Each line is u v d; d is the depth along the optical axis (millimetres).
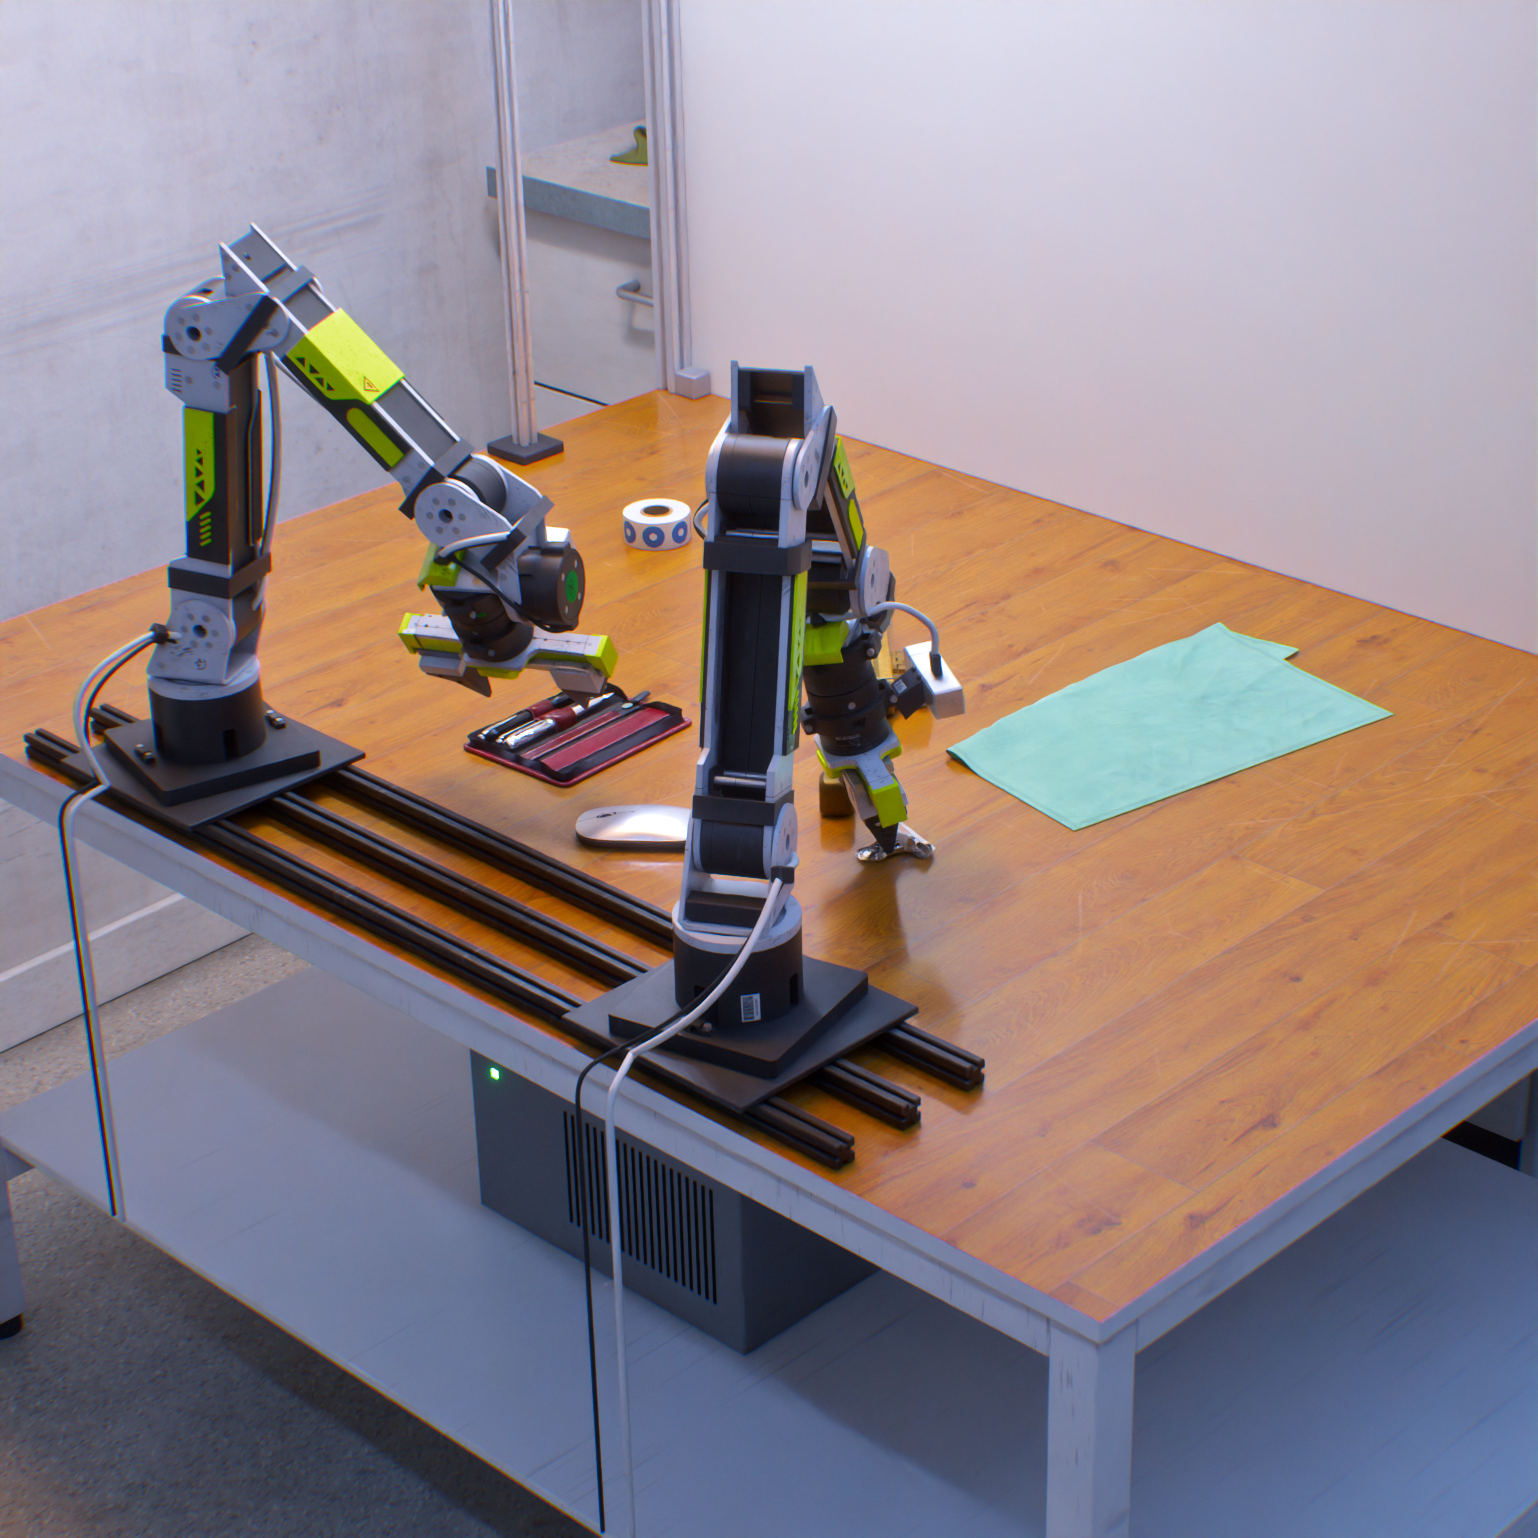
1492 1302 2939
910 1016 2374
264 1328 3332
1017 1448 2765
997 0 3161
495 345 4116
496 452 3483
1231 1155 2240
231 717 2721
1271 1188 2203
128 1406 3220
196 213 3702
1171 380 3169
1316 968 2468
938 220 3316
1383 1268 2990
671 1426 2802
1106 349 3215
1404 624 3041
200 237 3716
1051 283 3237
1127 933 2523
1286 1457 2747
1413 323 2945
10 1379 3263
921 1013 2420
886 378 3447
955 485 3384
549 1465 2758
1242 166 3020
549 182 3876
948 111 3256
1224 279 3081
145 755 2734
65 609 3137
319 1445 3158
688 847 2315
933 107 3268
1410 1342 2888
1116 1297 2094
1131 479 3250
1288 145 2975
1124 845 2655
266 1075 3333
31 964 3829
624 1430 2409
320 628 3084
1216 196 3054
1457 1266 2990
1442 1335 2896
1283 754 2797
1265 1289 2964
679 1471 2747
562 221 3929
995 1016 2414
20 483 3629
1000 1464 2747
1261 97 2978
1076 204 3179
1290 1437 2771
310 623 3095
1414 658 2972
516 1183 3057
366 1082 3317
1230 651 2988
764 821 2297
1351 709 2875
